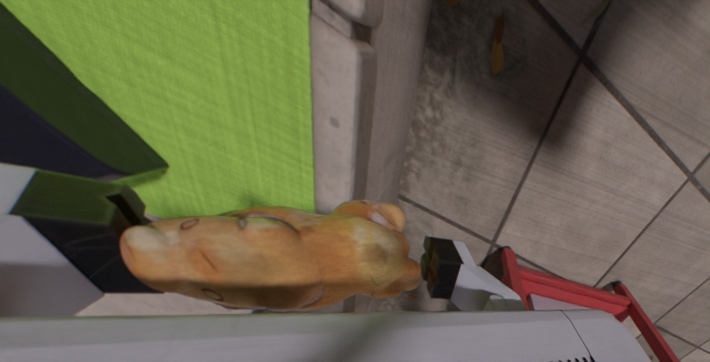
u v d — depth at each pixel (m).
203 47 0.104
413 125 0.518
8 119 0.093
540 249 0.764
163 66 0.106
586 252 0.793
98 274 0.051
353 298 0.240
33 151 0.101
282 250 0.057
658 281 0.925
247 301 0.057
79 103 0.104
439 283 0.092
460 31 0.435
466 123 0.526
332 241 0.066
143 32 0.099
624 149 0.598
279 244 0.056
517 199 0.650
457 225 0.681
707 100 0.551
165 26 0.099
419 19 0.353
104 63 0.104
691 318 1.115
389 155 0.391
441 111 0.505
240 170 0.135
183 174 0.133
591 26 0.451
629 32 0.462
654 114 0.557
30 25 0.095
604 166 0.619
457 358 0.053
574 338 0.078
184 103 0.115
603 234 0.755
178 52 0.104
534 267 0.811
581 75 0.495
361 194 0.174
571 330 0.080
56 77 0.100
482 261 0.770
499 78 0.483
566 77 0.494
